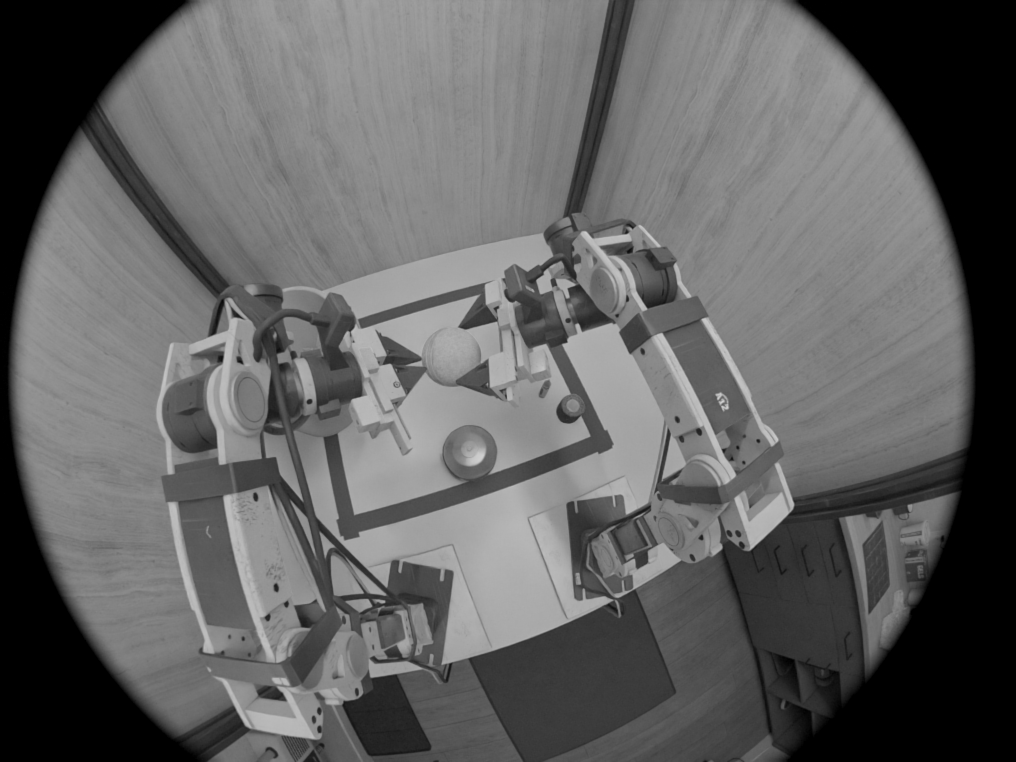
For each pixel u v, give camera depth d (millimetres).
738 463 219
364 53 348
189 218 449
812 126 197
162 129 263
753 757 558
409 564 528
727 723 791
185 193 399
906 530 448
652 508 284
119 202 272
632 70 432
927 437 149
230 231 538
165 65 171
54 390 154
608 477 633
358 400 285
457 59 415
